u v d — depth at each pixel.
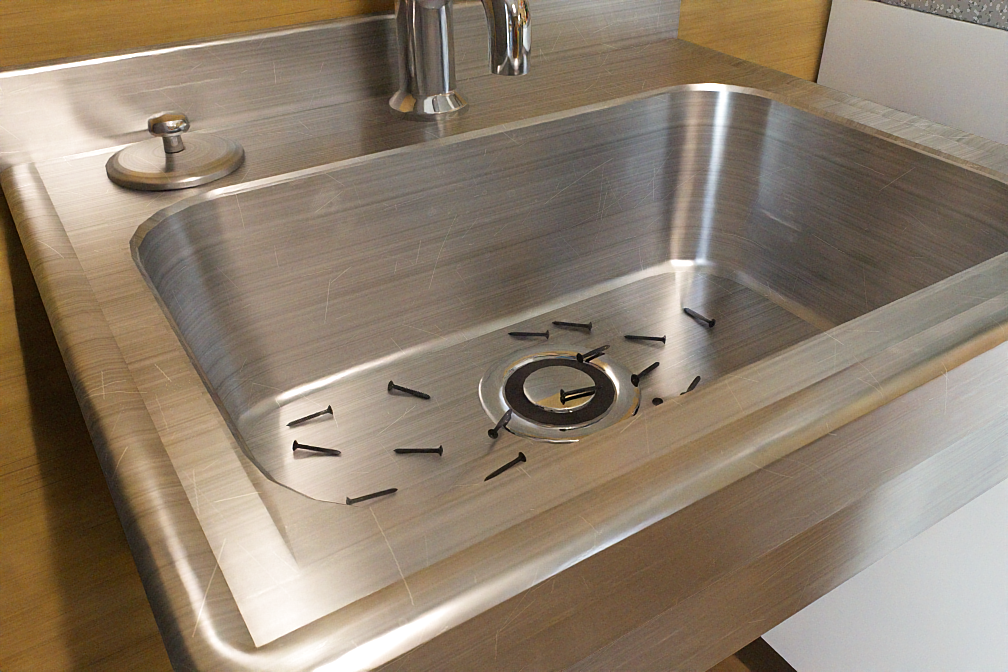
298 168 0.439
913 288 0.481
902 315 0.318
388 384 0.481
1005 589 0.758
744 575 0.287
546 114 0.505
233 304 0.441
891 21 0.688
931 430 0.310
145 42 0.461
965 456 0.346
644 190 0.566
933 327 0.311
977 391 0.316
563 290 0.562
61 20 0.436
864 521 0.321
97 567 0.600
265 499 0.241
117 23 0.450
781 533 0.282
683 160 0.570
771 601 0.309
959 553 0.789
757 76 0.563
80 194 0.414
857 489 0.299
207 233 0.420
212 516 0.235
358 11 0.516
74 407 0.536
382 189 0.464
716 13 0.671
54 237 0.373
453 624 0.207
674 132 0.559
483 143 0.487
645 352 0.514
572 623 0.237
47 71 0.430
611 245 0.569
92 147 0.457
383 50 0.521
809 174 0.523
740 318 0.545
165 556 0.221
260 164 0.444
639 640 0.267
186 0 0.463
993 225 0.434
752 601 0.300
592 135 0.526
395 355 0.508
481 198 0.500
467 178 0.490
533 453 0.439
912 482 0.329
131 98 0.456
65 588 0.594
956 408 0.313
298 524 0.233
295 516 0.235
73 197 0.411
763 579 0.296
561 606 0.230
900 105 0.704
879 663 0.921
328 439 0.449
